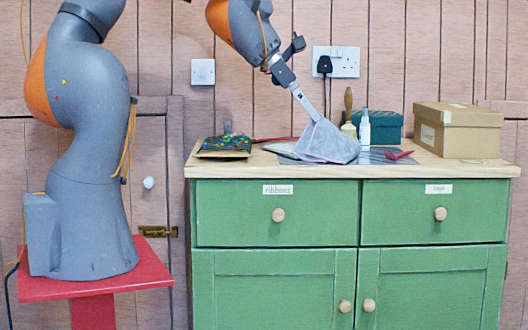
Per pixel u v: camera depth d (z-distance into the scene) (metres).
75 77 1.165
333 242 1.494
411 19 1.854
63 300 1.975
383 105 1.900
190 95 1.880
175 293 1.977
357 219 1.506
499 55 1.879
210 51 1.857
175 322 1.995
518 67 1.886
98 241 1.224
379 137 1.771
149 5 1.827
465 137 1.564
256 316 1.530
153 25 1.838
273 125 1.902
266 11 1.464
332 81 1.883
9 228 1.926
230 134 1.785
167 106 1.870
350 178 1.476
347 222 1.485
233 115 1.895
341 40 1.861
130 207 1.924
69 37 1.225
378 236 1.494
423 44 1.869
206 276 1.501
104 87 1.181
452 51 1.874
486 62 1.886
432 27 1.859
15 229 1.927
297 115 1.900
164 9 1.831
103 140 1.204
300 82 1.882
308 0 1.837
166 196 1.922
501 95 1.903
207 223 1.477
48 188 1.233
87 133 1.192
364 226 1.488
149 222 1.933
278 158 1.548
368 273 1.511
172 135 1.885
